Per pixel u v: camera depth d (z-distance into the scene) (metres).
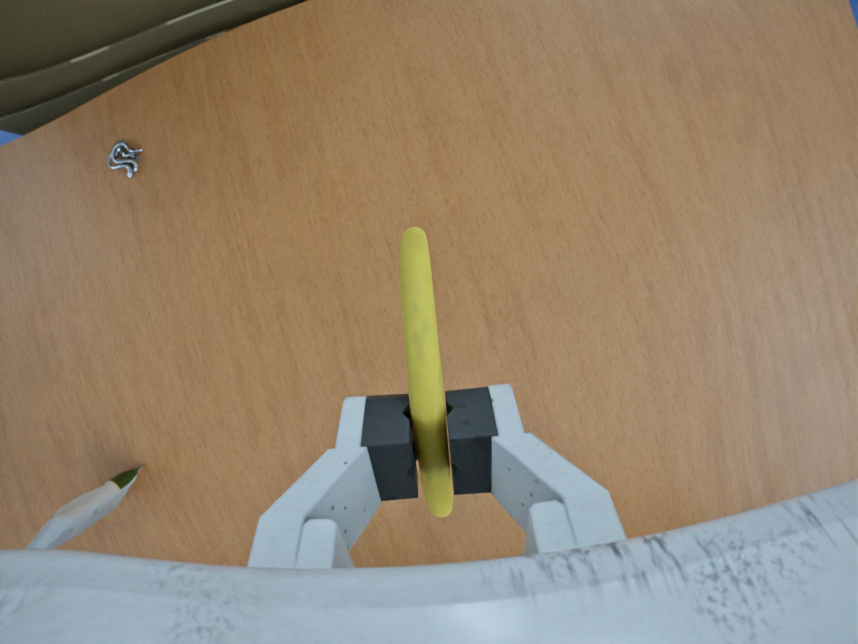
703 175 0.540
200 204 0.517
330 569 0.055
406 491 0.092
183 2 0.550
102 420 0.516
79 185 0.509
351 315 0.527
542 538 0.063
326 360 0.527
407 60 0.524
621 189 0.536
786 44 0.543
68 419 0.514
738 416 0.548
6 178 0.503
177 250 0.517
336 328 0.527
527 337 0.535
